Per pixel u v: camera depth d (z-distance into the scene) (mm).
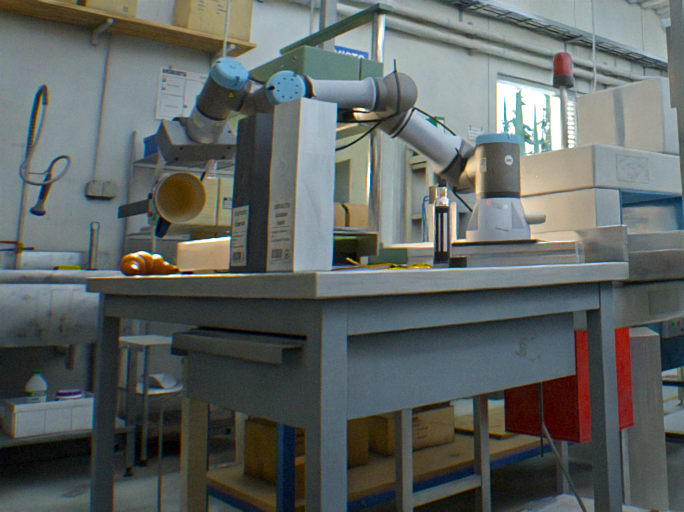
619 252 1431
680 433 2675
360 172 5305
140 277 1321
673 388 4964
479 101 5923
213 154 1307
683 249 1514
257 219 1093
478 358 1171
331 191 1058
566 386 2074
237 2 4118
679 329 3554
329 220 1045
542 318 1304
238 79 1243
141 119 3834
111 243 3595
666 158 1856
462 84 5809
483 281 1128
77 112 3574
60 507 2456
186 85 4069
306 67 1441
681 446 3352
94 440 1462
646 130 1904
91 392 3341
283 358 986
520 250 1329
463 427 2843
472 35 5915
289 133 1045
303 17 4773
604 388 1342
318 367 916
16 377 3124
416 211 5227
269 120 1140
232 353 1018
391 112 1343
